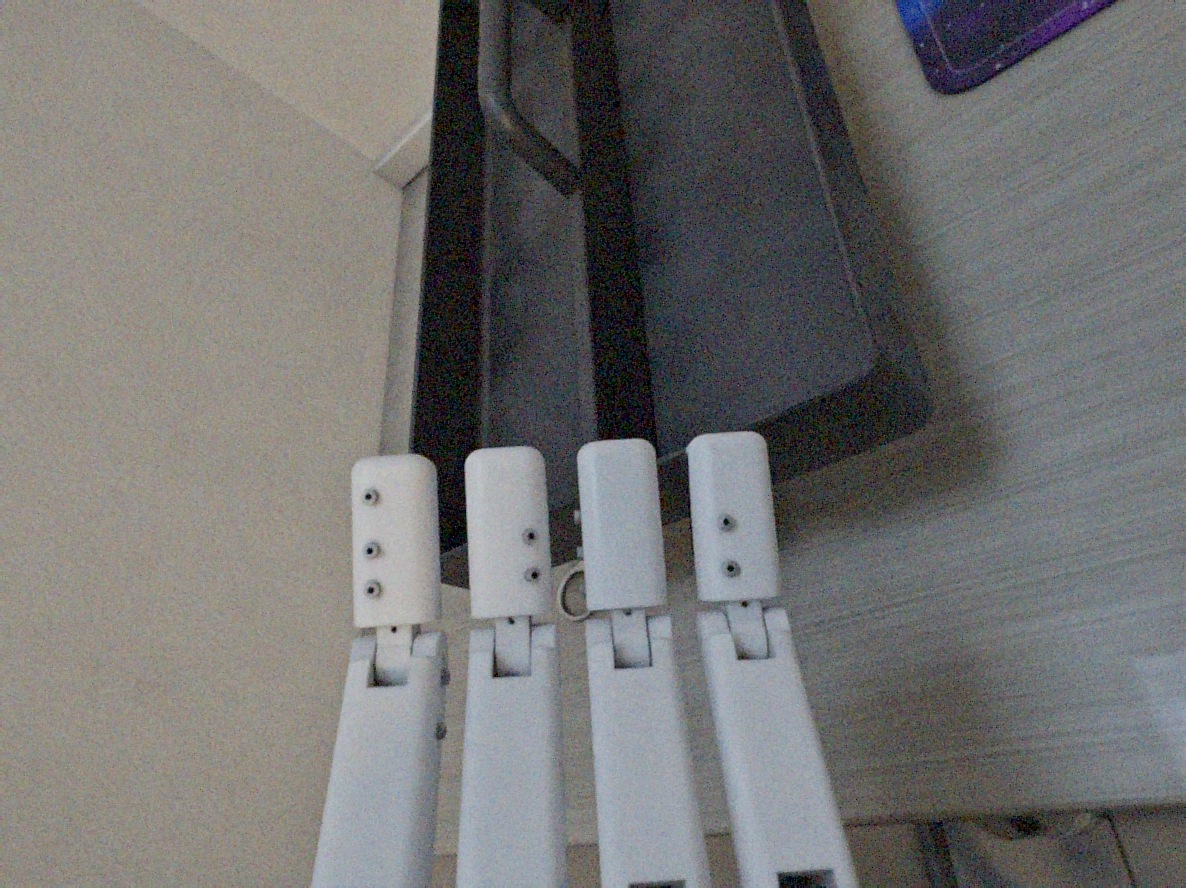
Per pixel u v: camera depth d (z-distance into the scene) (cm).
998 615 23.1
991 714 22.4
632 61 35.4
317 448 49.9
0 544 35.2
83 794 34.1
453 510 30.7
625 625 12.8
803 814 10.6
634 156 32.8
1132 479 21.9
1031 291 25.7
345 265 57.8
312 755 42.3
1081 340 24.1
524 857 10.4
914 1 33.2
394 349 56.8
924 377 19.9
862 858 83.2
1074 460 23.1
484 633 12.8
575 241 27.8
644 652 12.6
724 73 30.4
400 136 62.1
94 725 35.3
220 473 44.3
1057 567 22.5
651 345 28.0
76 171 44.6
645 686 11.9
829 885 10.4
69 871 32.9
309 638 44.6
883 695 24.6
